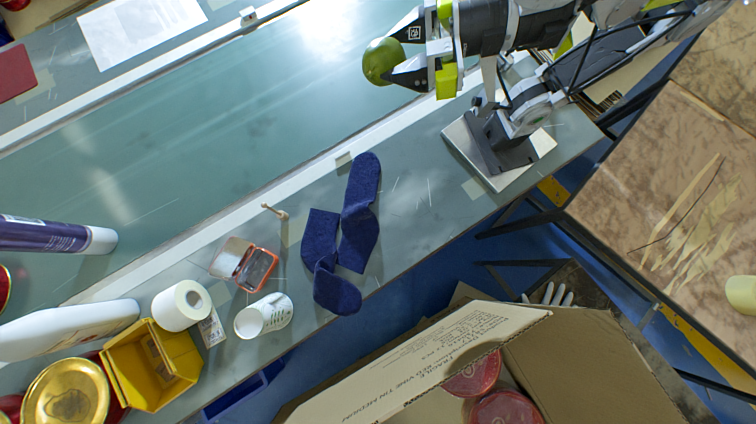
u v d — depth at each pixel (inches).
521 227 35.02
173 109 24.40
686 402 22.09
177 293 17.34
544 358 16.59
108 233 20.86
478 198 22.09
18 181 22.76
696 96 29.28
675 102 28.99
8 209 22.16
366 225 21.25
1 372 19.00
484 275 49.43
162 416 18.37
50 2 58.02
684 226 25.69
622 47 13.19
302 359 46.11
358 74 25.24
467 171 22.66
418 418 21.53
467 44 10.20
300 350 46.45
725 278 24.50
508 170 21.83
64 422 16.50
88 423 16.49
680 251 25.11
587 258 50.13
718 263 24.83
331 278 19.62
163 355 16.77
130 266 21.15
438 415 21.58
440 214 21.78
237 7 26.98
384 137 23.45
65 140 23.68
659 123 28.37
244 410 44.26
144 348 19.20
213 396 18.67
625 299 48.35
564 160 22.89
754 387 44.78
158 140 23.65
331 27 26.58
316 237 21.04
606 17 9.22
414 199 22.08
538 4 8.30
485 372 20.20
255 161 23.14
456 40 9.76
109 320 17.54
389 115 24.34
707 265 24.79
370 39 26.22
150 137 23.72
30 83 24.82
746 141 27.87
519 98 16.78
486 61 11.66
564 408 16.97
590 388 14.05
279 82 25.05
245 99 24.62
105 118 24.20
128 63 25.39
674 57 61.07
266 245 21.20
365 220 21.24
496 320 13.75
